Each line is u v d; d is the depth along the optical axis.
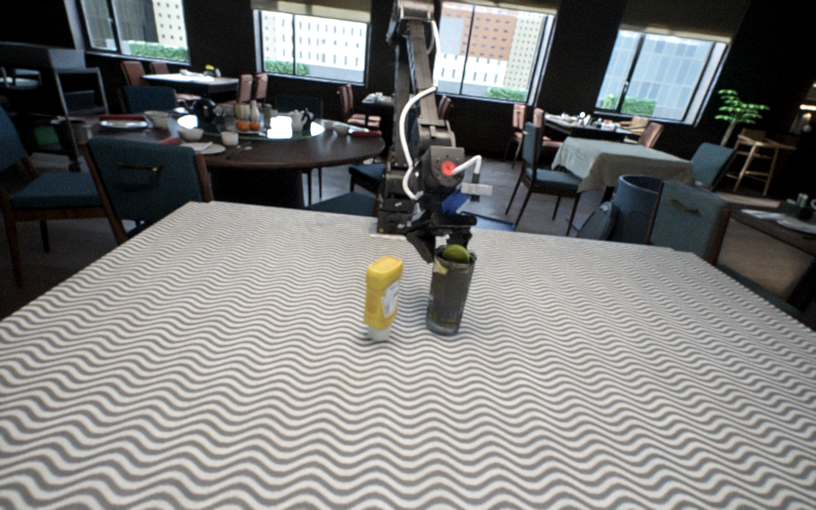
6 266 2.028
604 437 0.537
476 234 1.167
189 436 0.470
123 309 0.671
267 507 0.407
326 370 0.594
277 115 2.769
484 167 5.504
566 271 1.003
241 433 0.481
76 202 1.807
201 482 0.422
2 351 0.558
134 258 0.828
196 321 0.664
